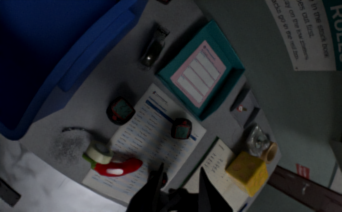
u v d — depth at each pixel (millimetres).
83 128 274
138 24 287
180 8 319
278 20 226
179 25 325
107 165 270
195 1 342
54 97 152
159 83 327
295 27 208
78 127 270
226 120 428
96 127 285
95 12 244
